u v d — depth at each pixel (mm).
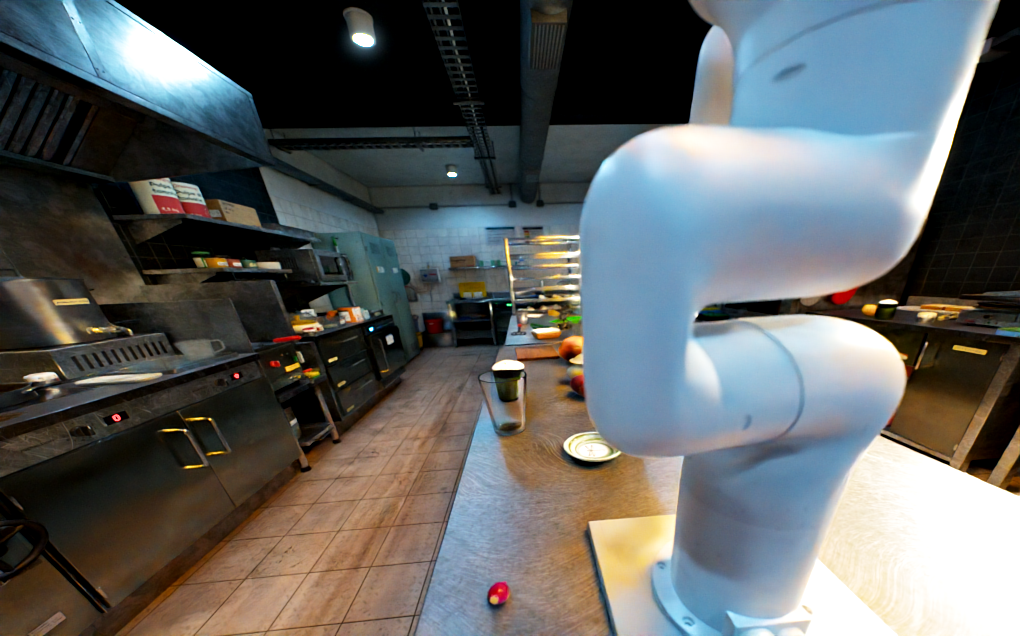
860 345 171
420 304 5470
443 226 5039
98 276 1616
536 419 709
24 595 819
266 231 2270
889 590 308
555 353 1250
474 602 313
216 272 1890
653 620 276
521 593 320
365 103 2547
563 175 4613
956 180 1924
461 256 4981
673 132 123
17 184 1382
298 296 3011
